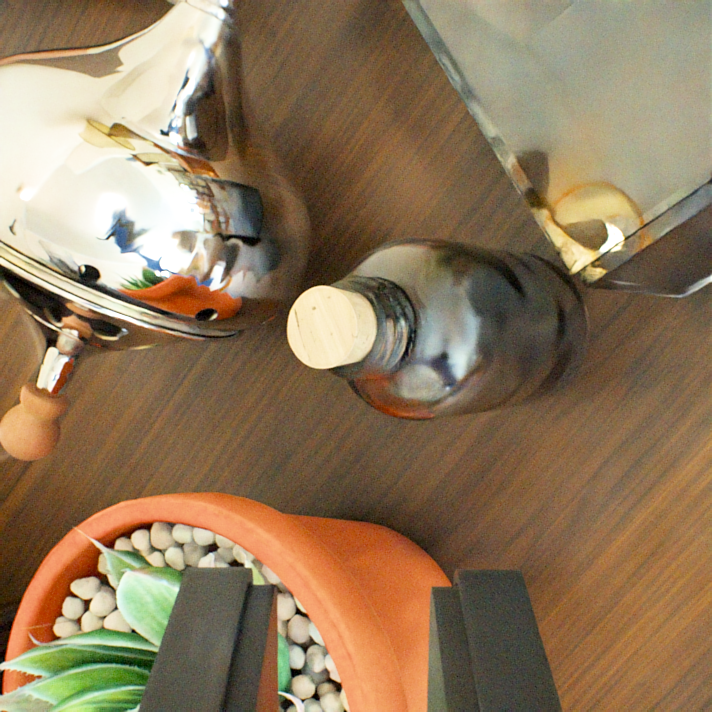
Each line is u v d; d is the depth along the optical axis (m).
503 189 0.289
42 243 0.243
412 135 0.302
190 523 0.235
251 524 0.229
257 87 0.328
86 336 0.275
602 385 0.276
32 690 0.223
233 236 0.252
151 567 0.218
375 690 0.217
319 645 0.231
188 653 0.074
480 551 0.294
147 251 0.243
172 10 0.273
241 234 0.253
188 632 0.076
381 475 0.309
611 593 0.276
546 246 0.283
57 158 0.239
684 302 0.266
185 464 0.344
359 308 0.198
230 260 0.253
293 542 0.230
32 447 0.294
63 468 0.370
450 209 0.297
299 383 0.322
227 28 0.271
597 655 0.278
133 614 0.232
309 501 0.321
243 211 0.254
